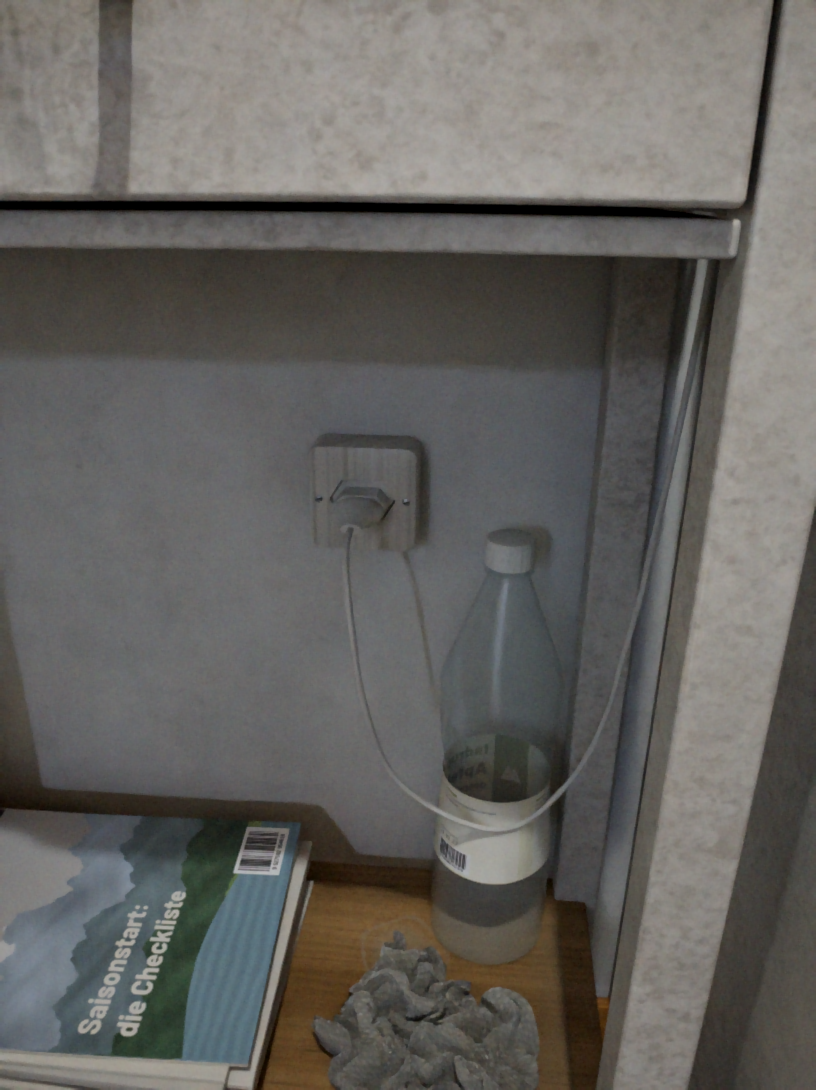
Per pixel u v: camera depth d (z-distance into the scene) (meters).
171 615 0.674
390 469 0.575
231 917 0.597
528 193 0.250
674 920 0.356
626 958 0.386
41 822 0.683
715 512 0.286
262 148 0.252
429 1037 0.546
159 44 0.243
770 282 0.256
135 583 0.666
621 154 0.244
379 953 0.642
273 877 0.632
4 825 0.679
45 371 0.606
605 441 0.543
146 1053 0.500
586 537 0.602
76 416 0.617
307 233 0.272
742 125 0.238
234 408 0.604
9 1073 0.506
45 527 0.654
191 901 0.610
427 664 0.670
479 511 0.617
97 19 0.242
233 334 0.583
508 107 0.242
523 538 0.540
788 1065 0.355
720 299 0.282
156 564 0.658
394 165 0.250
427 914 0.678
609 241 0.265
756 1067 0.392
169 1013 0.525
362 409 0.595
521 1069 0.546
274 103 0.247
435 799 0.720
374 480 0.579
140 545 0.653
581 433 0.588
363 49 0.239
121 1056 0.498
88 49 0.245
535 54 0.236
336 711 0.695
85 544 0.657
